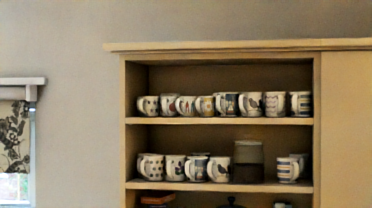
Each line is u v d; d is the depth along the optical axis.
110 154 2.212
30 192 2.463
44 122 2.257
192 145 2.133
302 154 1.967
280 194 2.079
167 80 2.146
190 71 2.130
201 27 2.140
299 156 1.967
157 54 1.845
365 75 1.712
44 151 2.260
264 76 2.082
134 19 2.185
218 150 2.116
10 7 2.274
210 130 2.120
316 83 1.758
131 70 1.937
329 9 2.056
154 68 2.154
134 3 2.184
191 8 2.145
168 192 2.071
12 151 2.252
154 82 2.155
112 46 1.823
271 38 2.095
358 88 1.717
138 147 2.024
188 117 1.877
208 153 2.046
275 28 2.092
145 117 1.887
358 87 1.716
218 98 1.820
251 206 2.098
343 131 1.726
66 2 2.233
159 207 1.983
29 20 2.261
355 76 1.717
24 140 2.242
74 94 2.233
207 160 1.879
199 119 1.824
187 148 2.137
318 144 1.760
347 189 1.727
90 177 2.228
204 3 2.136
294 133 2.066
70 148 2.240
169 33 2.162
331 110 1.732
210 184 1.828
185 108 1.870
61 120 2.245
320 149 1.759
